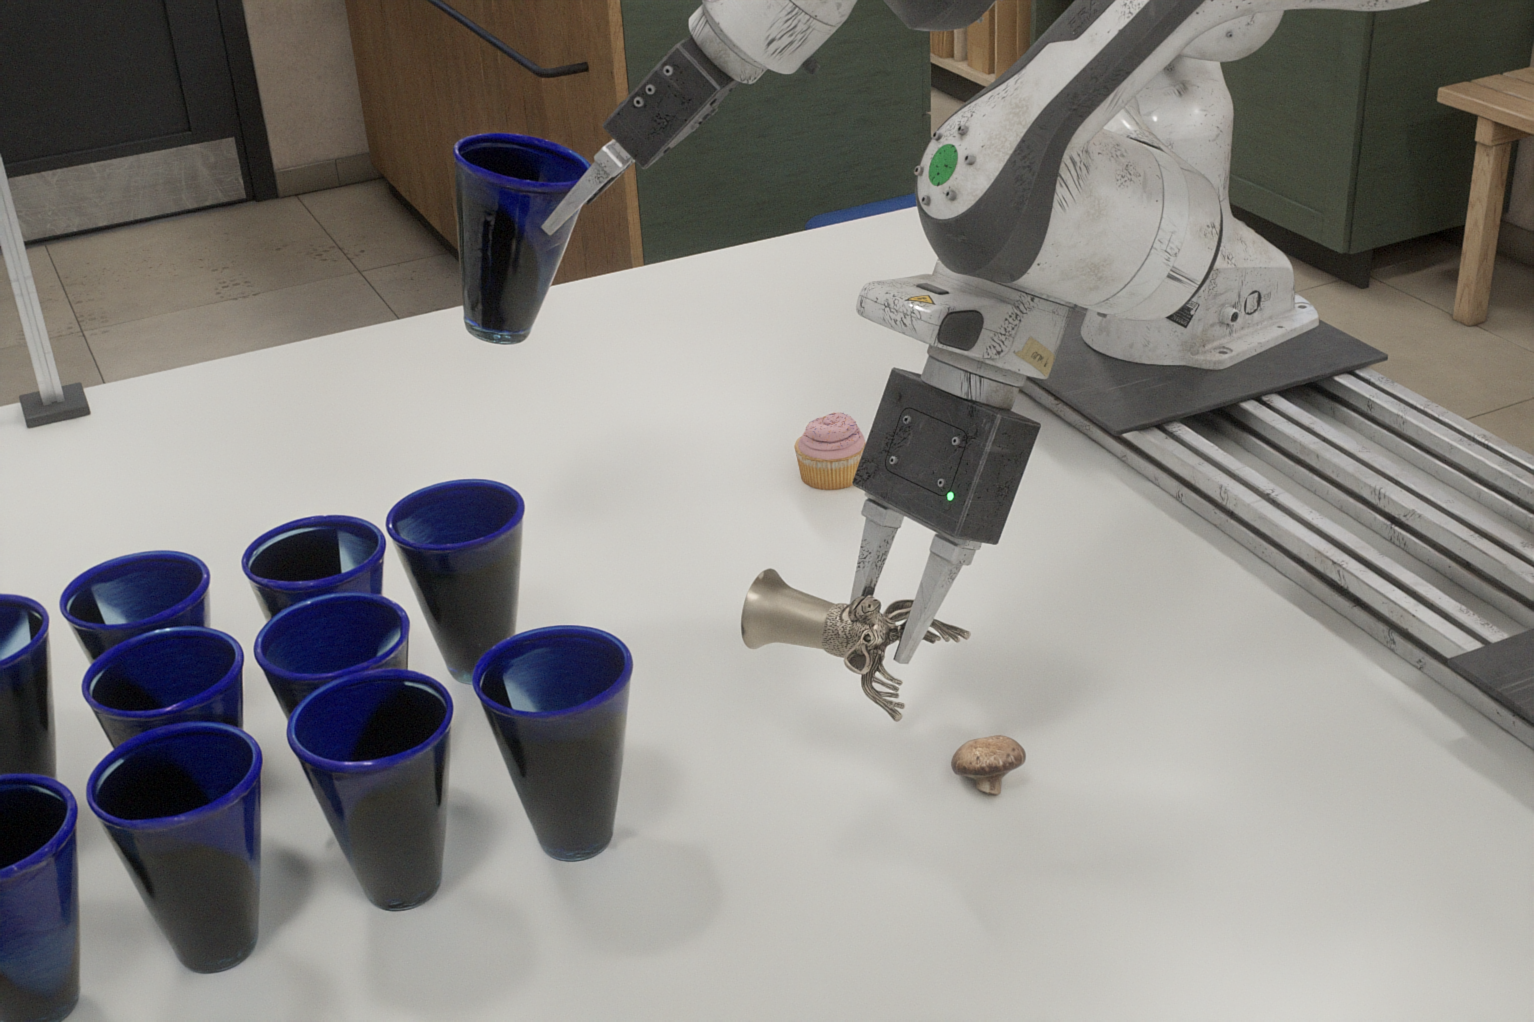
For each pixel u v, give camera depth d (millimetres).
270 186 4608
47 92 4300
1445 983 1069
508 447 1720
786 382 1811
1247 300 1710
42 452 1760
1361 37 3514
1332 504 1550
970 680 1356
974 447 1115
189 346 3848
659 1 2863
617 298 2016
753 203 3085
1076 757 1270
